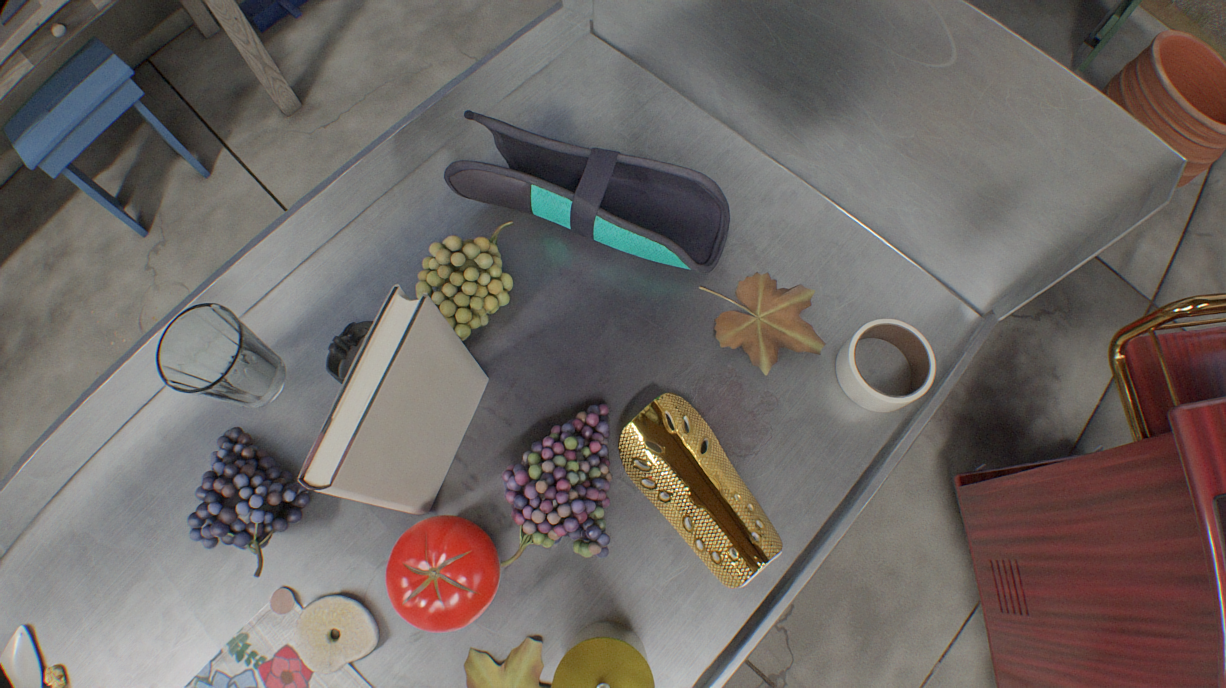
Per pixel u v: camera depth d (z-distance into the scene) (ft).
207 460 1.949
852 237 2.259
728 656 1.744
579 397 2.037
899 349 2.099
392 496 1.572
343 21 6.507
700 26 2.131
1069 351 5.169
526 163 2.289
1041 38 6.541
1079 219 1.585
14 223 5.617
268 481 1.782
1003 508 3.738
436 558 1.635
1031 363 5.127
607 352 2.093
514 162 2.301
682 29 2.208
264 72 5.455
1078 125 1.400
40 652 1.694
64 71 4.448
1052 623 3.268
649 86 2.505
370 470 1.394
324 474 1.254
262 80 5.506
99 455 1.946
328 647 1.713
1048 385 5.056
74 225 5.592
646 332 2.120
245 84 6.197
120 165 5.845
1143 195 1.373
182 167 5.819
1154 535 2.525
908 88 1.706
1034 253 1.788
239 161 5.858
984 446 4.871
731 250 2.236
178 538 1.856
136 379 1.908
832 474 1.951
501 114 2.450
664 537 1.881
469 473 1.946
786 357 2.091
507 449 1.974
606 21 2.491
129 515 1.877
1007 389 5.043
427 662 1.747
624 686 1.370
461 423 1.921
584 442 1.872
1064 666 3.149
